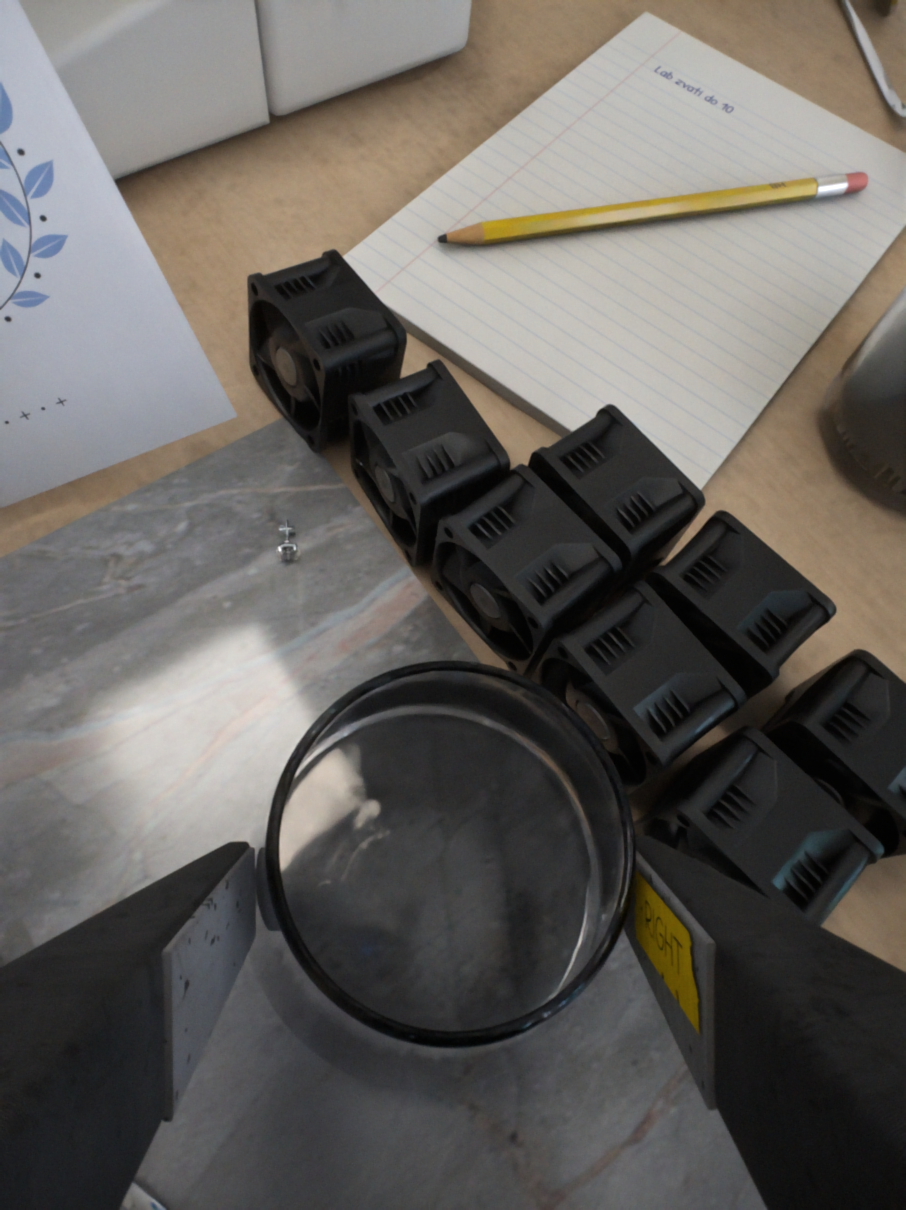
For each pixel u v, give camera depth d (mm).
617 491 210
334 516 241
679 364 275
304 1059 183
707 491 262
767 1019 87
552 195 304
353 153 311
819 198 317
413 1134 179
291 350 229
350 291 229
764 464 268
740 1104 94
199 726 211
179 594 226
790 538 257
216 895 122
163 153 289
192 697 214
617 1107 185
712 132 327
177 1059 103
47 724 208
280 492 243
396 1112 180
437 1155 178
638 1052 190
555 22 358
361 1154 176
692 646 194
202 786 205
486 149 311
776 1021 85
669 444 261
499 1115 182
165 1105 102
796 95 343
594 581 201
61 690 212
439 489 207
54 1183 73
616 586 223
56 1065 75
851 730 190
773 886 172
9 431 214
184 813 202
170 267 279
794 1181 80
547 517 205
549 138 317
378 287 277
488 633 228
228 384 261
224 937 126
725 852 174
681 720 188
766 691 234
